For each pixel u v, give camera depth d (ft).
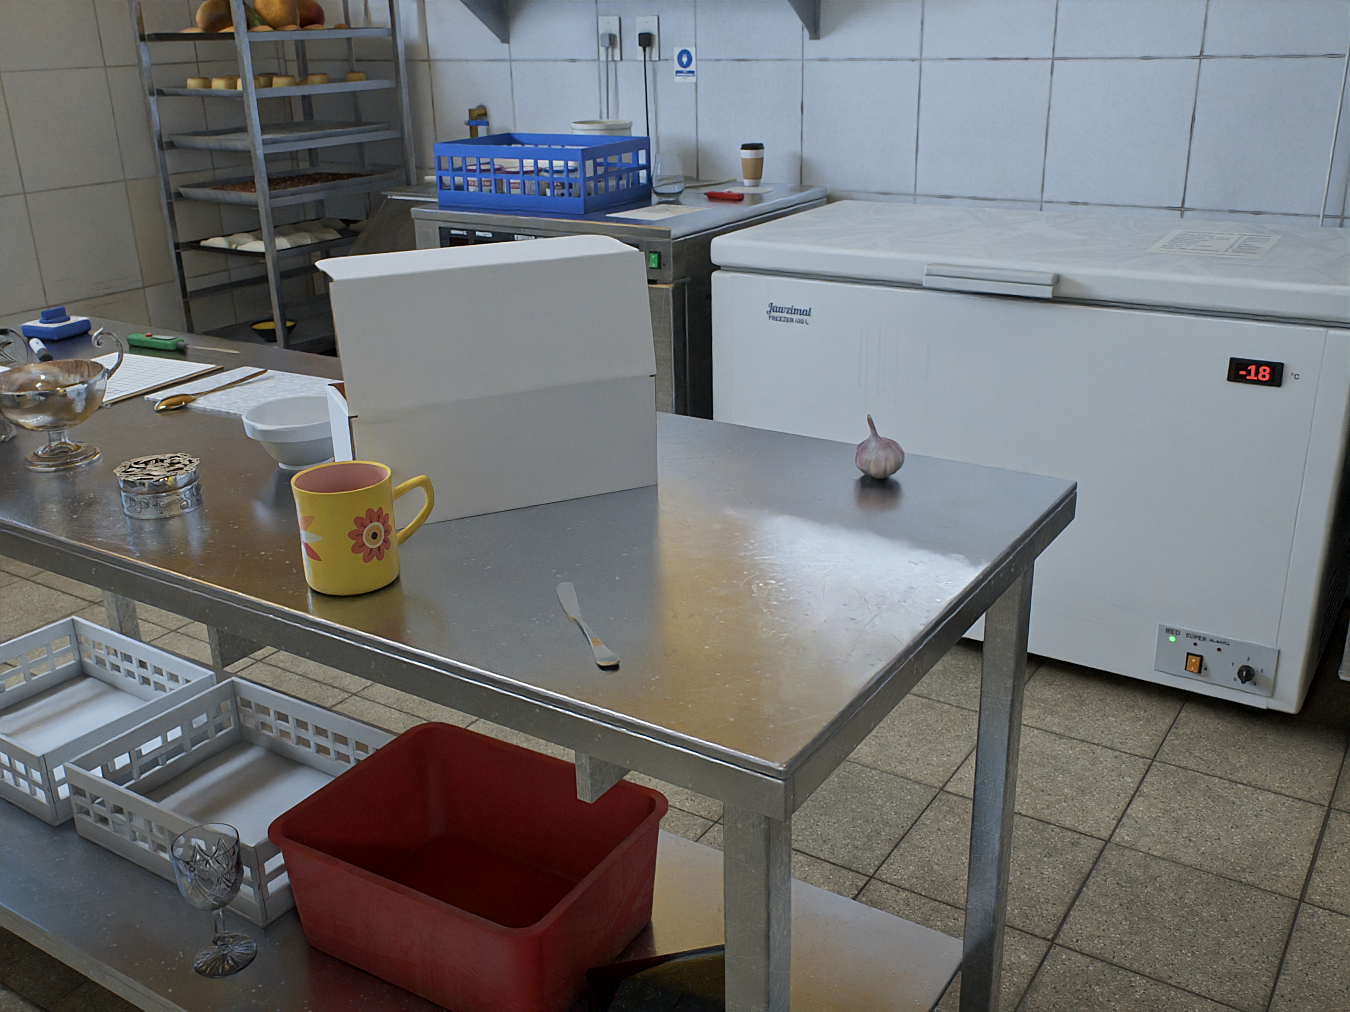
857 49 10.830
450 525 4.299
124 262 13.266
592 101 12.426
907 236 9.145
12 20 11.904
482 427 4.284
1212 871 6.985
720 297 9.445
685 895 5.658
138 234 13.342
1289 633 7.960
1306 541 7.735
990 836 4.959
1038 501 4.374
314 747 6.584
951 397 8.695
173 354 6.612
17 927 5.701
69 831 6.231
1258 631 8.061
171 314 13.834
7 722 7.169
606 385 4.417
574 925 4.888
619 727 3.134
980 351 8.481
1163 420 7.972
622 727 3.122
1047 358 8.249
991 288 8.169
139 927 5.557
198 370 6.238
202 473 4.857
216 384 5.996
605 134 11.406
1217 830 7.327
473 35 12.954
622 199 10.379
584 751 3.219
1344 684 8.837
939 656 3.629
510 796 5.831
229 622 3.896
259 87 12.163
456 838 6.062
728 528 4.214
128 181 13.146
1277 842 7.212
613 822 5.544
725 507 4.393
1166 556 8.230
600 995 4.727
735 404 9.669
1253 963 6.319
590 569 3.931
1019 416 8.474
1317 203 9.326
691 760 3.027
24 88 12.101
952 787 7.782
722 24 11.431
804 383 9.285
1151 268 7.833
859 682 3.233
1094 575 8.535
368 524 3.729
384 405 4.128
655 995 4.711
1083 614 8.664
